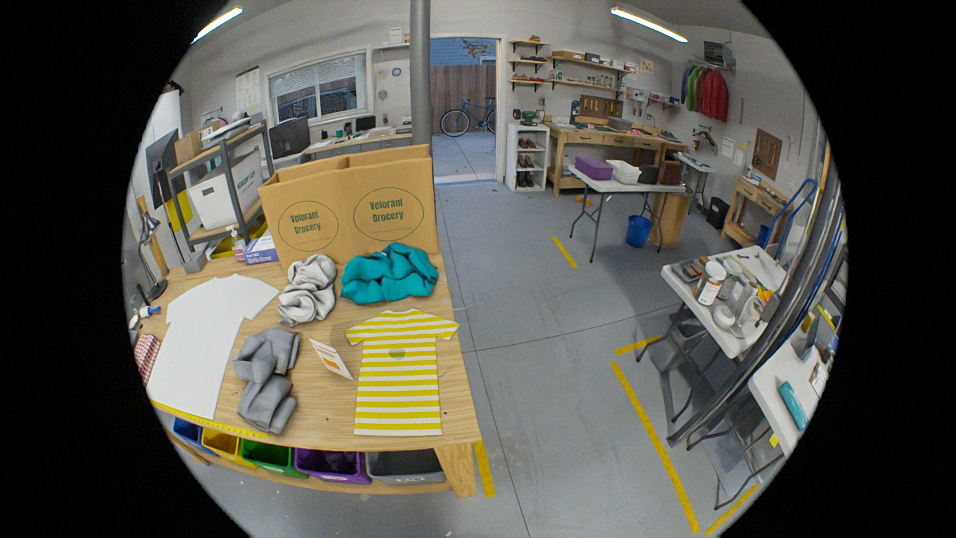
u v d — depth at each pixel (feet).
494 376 5.494
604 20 9.668
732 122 8.789
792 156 5.862
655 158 12.492
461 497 3.431
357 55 9.258
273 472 2.740
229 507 1.993
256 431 1.553
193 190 3.093
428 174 3.137
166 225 5.945
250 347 2.044
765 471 1.863
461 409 2.027
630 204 12.236
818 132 3.830
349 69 9.358
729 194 10.165
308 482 2.886
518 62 10.588
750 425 2.770
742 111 7.930
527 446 4.262
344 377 2.179
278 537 2.005
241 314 2.605
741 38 5.868
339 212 3.148
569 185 12.292
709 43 7.342
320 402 1.942
